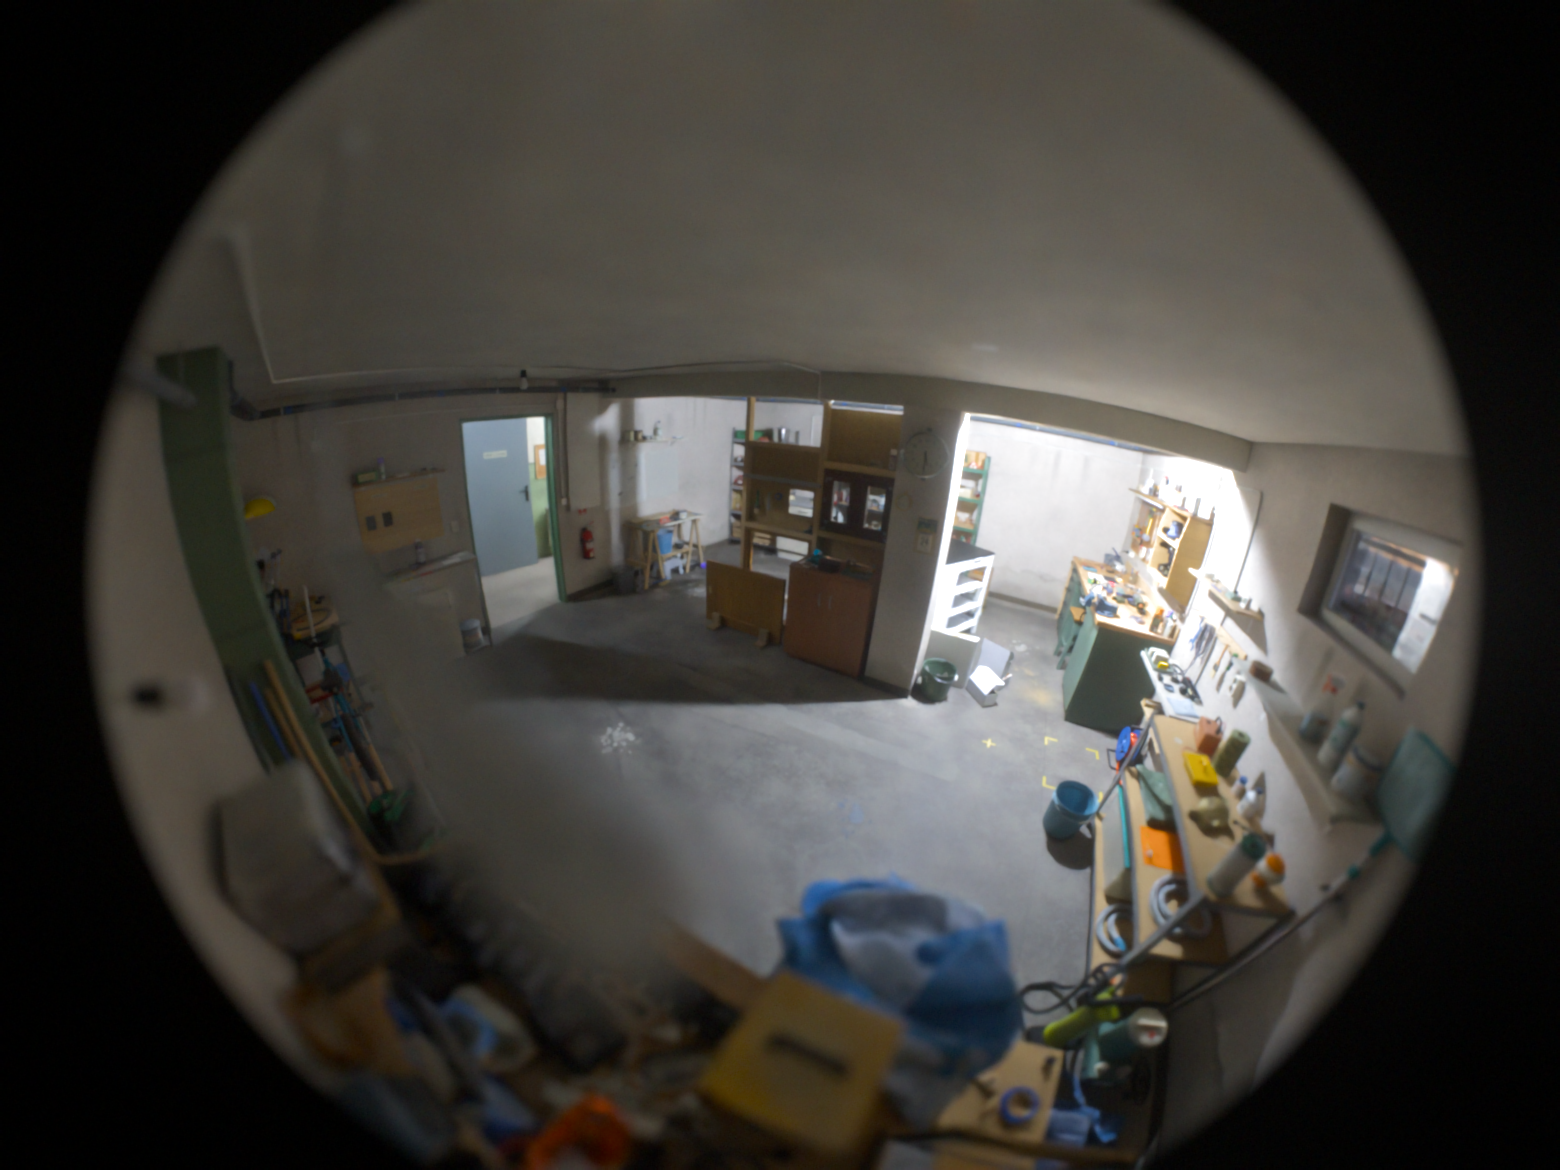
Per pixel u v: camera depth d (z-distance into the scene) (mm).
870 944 825
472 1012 458
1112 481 4147
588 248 679
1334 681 703
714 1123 441
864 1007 523
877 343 1655
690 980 749
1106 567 3934
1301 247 206
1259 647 1333
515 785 129
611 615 4192
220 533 647
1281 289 310
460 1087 316
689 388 3510
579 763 2329
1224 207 233
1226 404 1094
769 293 1054
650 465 4956
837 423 3360
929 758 2597
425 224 63
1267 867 677
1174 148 193
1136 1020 720
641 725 2735
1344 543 884
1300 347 428
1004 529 4999
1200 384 993
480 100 207
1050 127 244
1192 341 682
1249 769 1142
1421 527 434
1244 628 1505
